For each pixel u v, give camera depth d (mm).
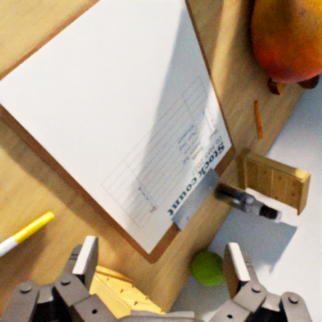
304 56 383
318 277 473
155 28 312
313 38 370
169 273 487
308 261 491
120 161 334
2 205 259
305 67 393
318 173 562
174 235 458
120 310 307
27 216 279
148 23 304
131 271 415
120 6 277
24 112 245
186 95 378
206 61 388
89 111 287
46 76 248
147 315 149
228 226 579
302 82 497
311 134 612
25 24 229
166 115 364
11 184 259
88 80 276
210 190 473
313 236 508
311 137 608
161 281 477
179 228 461
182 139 399
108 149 317
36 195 279
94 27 265
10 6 219
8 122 239
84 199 317
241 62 450
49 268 315
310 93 667
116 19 278
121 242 382
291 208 548
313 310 453
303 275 483
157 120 355
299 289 475
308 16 361
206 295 527
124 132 325
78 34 257
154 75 331
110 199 340
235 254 195
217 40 395
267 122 572
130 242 390
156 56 325
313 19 362
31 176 270
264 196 582
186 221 451
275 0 370
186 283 553
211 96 416
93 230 342
